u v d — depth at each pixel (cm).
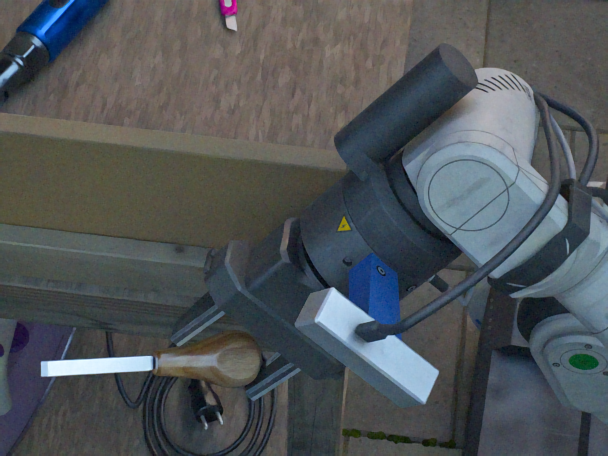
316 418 126.8
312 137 124.8
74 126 104.7
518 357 189.4
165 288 114.7
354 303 88.7
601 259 89.4
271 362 104.4
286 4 134.0
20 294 117.0
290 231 97.5
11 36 131.5
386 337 83.7
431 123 90.7
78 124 104.8
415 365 86.6
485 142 85.8
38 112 126.3
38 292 116.3
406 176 91.3
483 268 82.8
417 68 89.1
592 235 87.4
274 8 133.7
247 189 105.8
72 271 114.7
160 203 108.8
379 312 87.2
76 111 126.4
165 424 178.7
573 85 242.2
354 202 92.2
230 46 130.9
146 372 183.0
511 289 89.5
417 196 88.1
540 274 87.8
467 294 99.7
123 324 122.6
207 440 177.5
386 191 91.1
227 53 130.4
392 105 89.9
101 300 115.9
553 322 144.6
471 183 86.3
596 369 147.4
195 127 125.4
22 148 105.7
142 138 104.1
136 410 179.8
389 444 203.4
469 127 87.5
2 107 126.6
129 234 112.7
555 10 252.2
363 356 84.8
